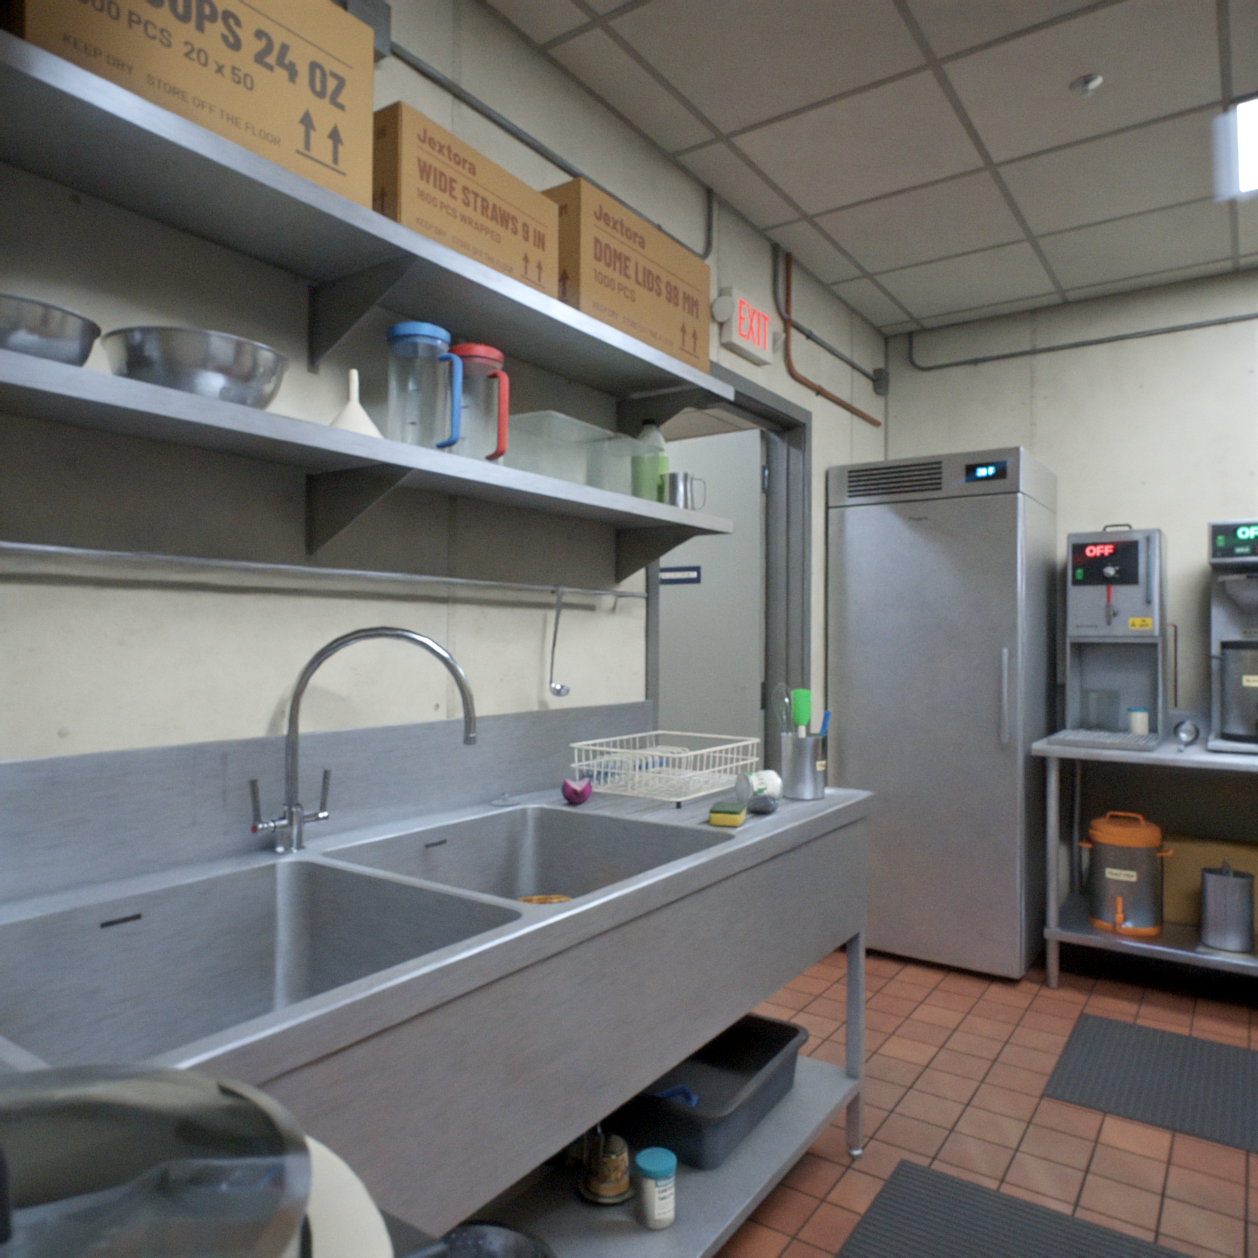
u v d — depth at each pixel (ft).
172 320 4.941
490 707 6.991
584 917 4.200
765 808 6.507
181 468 4.981
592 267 6.427
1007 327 13.401
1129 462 12.469
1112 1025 9.879
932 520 11.536
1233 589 10.415
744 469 12.121
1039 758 11.855
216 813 5.037
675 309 7.347
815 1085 7.202
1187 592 12.060
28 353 3.627
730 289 9.921
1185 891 11.169
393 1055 3.295
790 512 11.910
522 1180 5.908
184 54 3.987
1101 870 10.948
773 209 10.172
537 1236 4.872
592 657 8.066
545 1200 5.706
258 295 5.367
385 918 4.692
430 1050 3.442
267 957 4.959
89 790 4.489
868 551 12.009
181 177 4.398
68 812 4.410
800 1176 7.091
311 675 5.272
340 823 5.720
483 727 6.779
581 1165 6.047
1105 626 11.613
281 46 4.366
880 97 8.056
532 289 5.807
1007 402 13.386
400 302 6.024
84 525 4.569
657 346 7.125
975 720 11.202
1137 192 9.726
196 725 5.051
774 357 11.121
